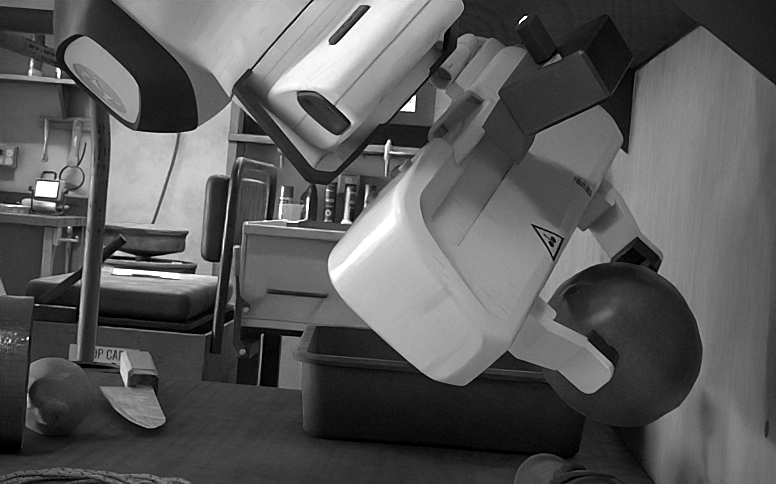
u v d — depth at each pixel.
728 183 0.877
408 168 0.625
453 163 0.643
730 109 0.890
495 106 0.651
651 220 1.187
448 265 0.602
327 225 5.226
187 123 0.741
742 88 0.859
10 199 7.400
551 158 0.702
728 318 0.844
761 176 0.787
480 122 0.661
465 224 0.637
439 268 0.599
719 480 0.831
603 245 0.735
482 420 1.121
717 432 0.848
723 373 0.845
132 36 0.685
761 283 0.765
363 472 0.998
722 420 0.836
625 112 1.370
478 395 1.119
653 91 1.239
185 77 0.694
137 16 0.676
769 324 0.739
